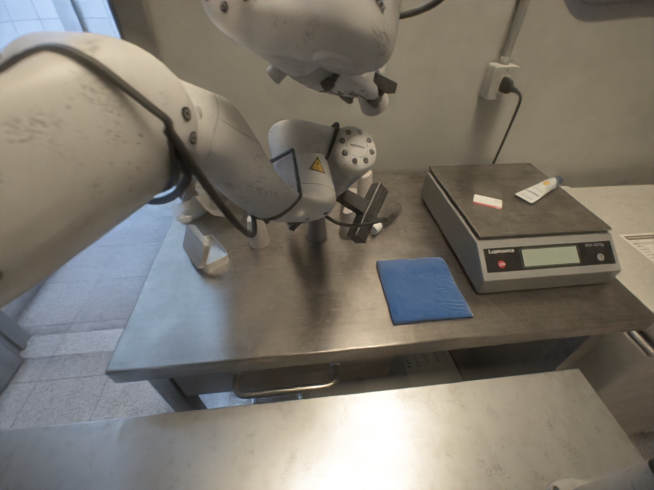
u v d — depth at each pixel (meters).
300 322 0.557
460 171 0.787
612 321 0.574
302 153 0.398
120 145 0.159
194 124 0.194
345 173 0.438
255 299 0.594
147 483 0.450
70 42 0.145
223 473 0.461
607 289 0.633
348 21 0.186
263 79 0.759
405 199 0.866
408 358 1.237
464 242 0.646
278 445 0.491
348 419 0.522
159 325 0.545
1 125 0.125
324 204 0.394
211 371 0.514
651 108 0.936
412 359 1.234
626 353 0.689
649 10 0.140
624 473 0.343
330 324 0.556
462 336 0.543
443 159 0.973
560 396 0.558
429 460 0.480
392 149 0.930
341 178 0.455
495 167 0.809
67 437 0.491
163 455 0.476
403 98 0.831
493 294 0.616
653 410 0.952
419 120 0.878
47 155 0.137
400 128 0.888
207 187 0.200
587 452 0.493
